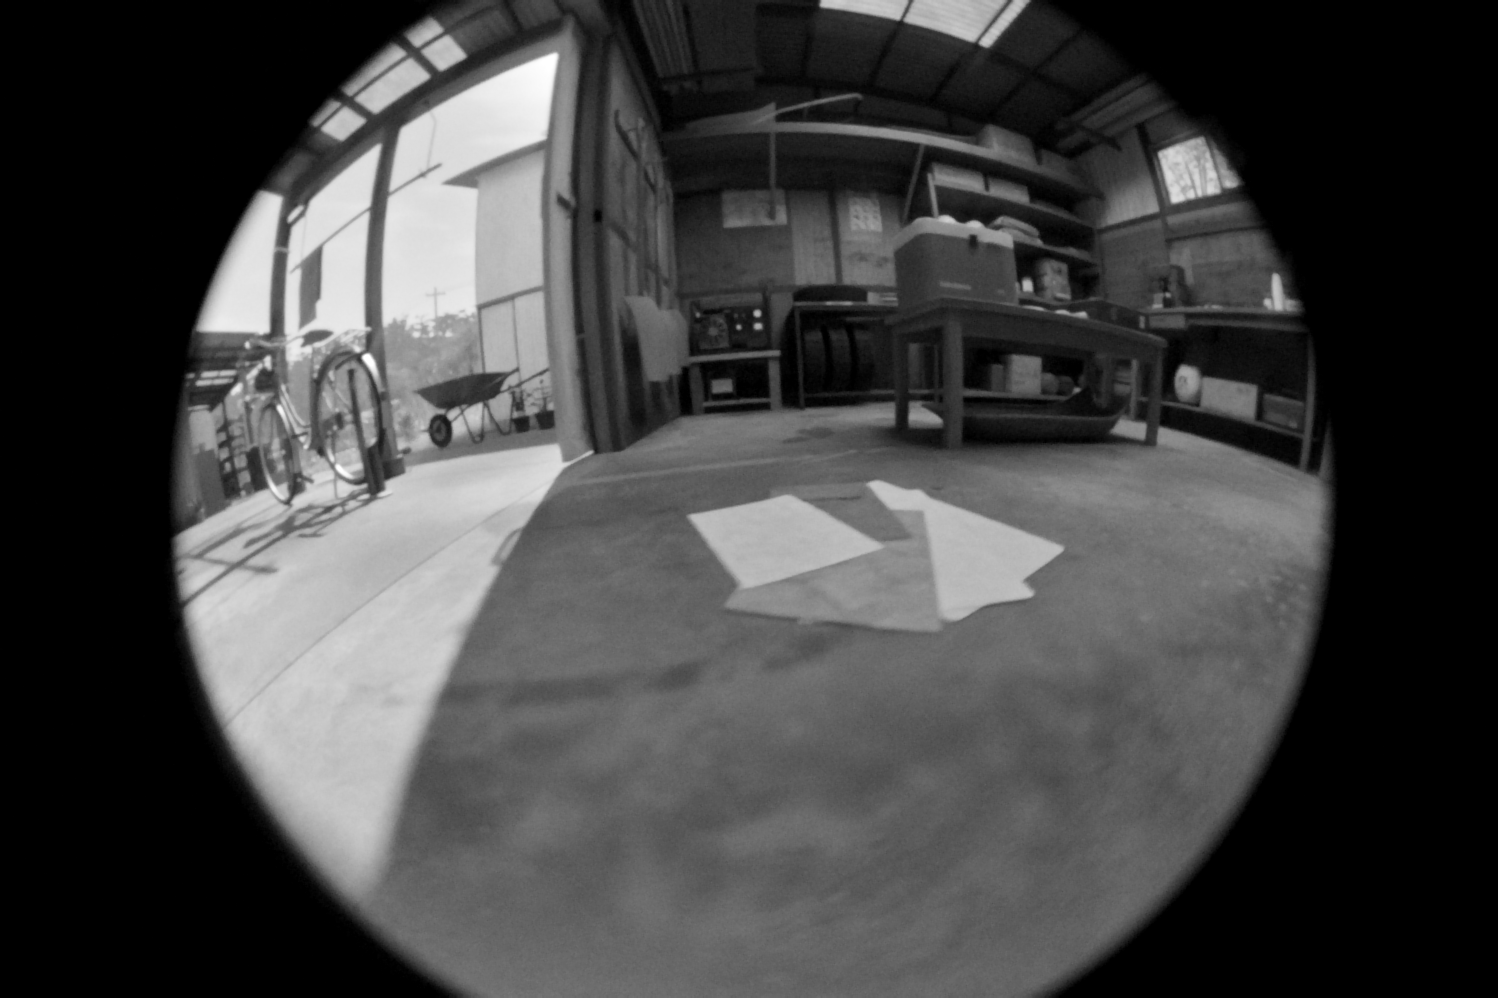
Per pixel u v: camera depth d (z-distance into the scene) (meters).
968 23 1.019
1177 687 0.171
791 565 0.472
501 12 0.591
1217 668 0.162
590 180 1.083
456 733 0.215
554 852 0.143
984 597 0.357
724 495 0.782
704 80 1.497
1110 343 0.961
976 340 1.387
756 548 0.529
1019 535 0.487
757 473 0.936
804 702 0.265
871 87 2.050
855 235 2.598
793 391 2.948
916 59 1.594
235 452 2.844
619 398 1.400
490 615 0.384
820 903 0.121
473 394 2.556
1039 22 0.725
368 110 0.750
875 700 0.258
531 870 0.128
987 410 1.465
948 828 0.149
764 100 2.181
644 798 0.188
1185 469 0.738
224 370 2.086
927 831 0.151
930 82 1.843
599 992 0.068
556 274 1.064
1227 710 0.121
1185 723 0.139
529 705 0.258
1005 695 0.234
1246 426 1.123
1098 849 0.098
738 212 2.539
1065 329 0.959
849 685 0.277
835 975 0.081
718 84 1.552
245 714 0.125
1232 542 0.326
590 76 0.899
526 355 5.082
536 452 1.661
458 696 0.255
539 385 5.223
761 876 0.139
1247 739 0.088
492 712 0.244
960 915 0.097
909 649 0.308
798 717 0.251
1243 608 0.202
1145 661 0.213
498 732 0.226
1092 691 0.209
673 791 0.195
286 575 0.440
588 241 1.166
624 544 0.575
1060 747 0.175
